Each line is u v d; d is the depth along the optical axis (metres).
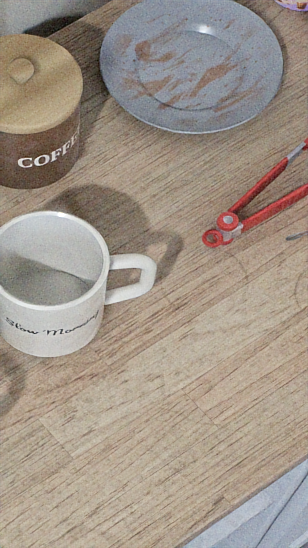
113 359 0.914
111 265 0.851
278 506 1.281
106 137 0.990
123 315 0.928
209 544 1.238
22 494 0.869
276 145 0.994
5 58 0.903
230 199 0.972
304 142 0.972
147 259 0.858
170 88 1.005
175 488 0.876
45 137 0.901
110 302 0.909
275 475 0.884
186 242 0.955
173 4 1.027
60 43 1.024
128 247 0.952
